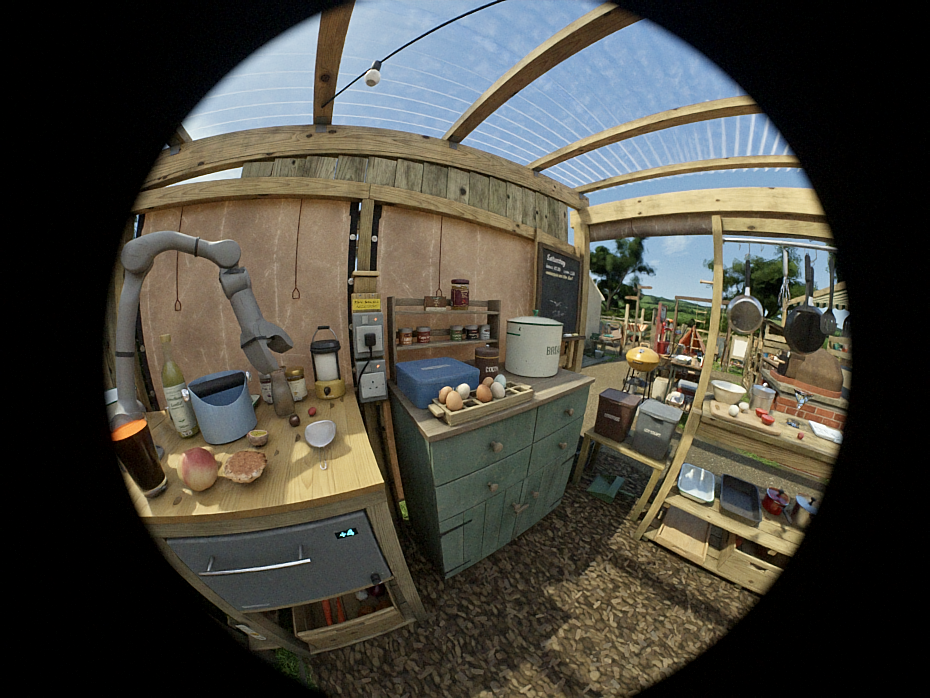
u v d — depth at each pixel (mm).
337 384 646
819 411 591
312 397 632
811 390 687
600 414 1237
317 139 493
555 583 696
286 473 300
